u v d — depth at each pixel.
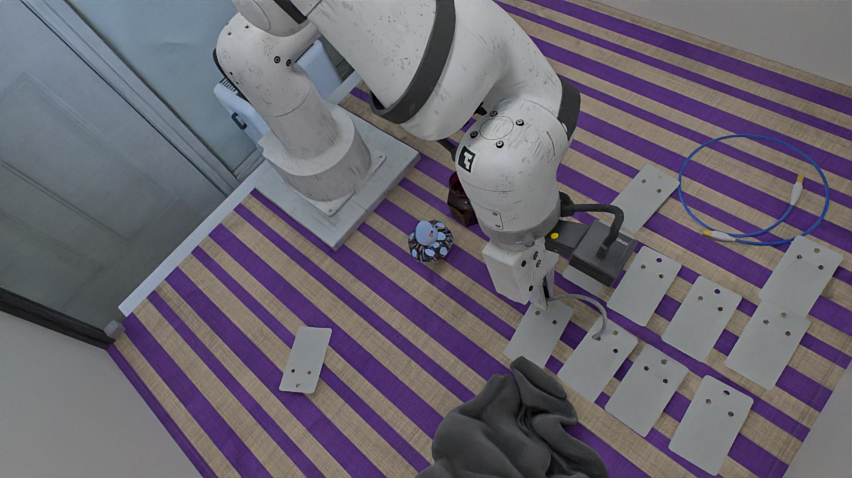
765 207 0.663
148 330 0.796
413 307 0.713
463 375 0.655
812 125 0.699
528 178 0.416
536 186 0.426
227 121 1.801
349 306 0.736
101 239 1.664
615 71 0.815
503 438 0.564
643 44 0.827
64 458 0.489
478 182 0.428
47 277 1.595
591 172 0.744
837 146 0.678
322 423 0.668
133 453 0.593
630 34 0.842
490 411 0.582
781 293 0.610
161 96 1.585
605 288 0.664
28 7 1.255
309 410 0.680
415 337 0.692
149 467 0.592
